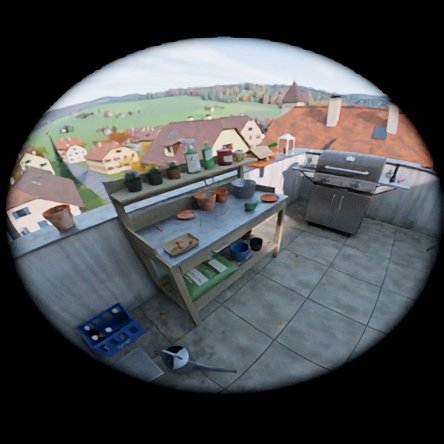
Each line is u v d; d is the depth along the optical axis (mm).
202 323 1343
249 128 48232
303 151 2641
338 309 1356
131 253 1272
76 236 966
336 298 1452
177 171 1087
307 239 2214
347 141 10685
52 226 999
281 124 14118
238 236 1197
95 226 1003
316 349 1093
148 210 1241
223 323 1336
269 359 1069
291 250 2053
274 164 2181
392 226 2323
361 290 1491
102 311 1257
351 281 1594
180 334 1265
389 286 1480
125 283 1325
